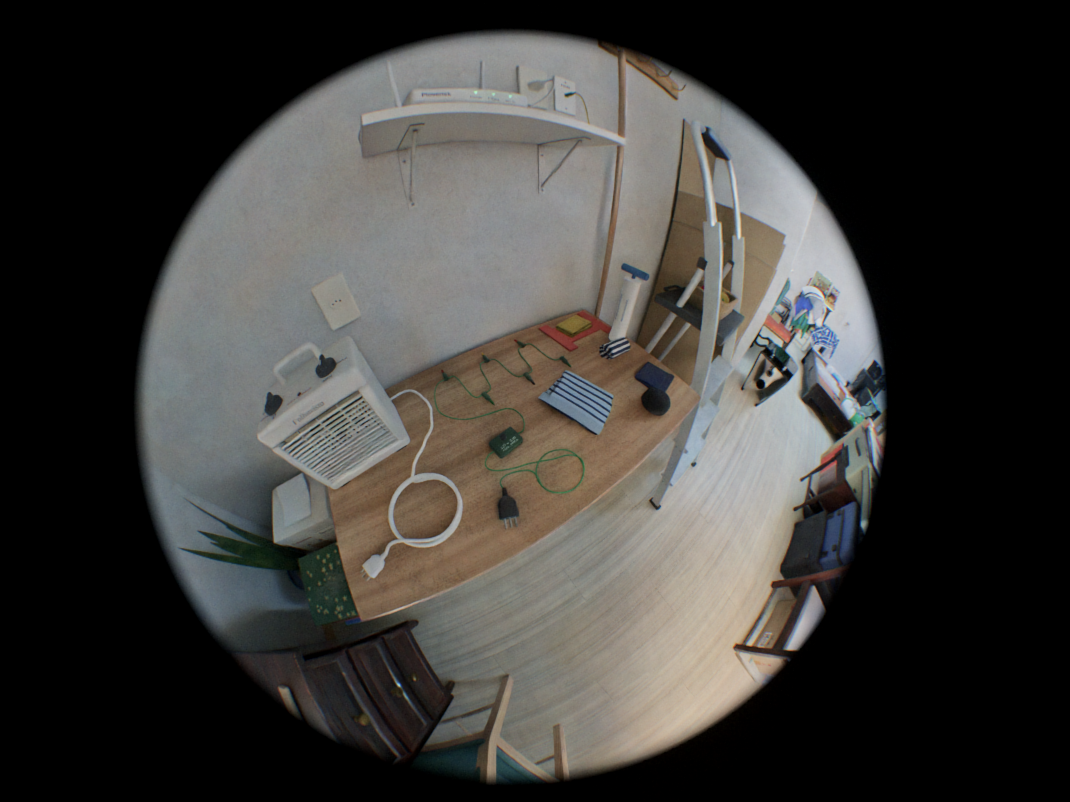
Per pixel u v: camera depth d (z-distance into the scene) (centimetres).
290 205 18.7
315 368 29.4
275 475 53.7
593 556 87.8
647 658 50.9
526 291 65.7
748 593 54.0
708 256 35.8
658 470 110.6
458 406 54.1
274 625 32.2
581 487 40.6
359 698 17.2
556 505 38.8
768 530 71.6
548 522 37.0
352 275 37.1
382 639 43.8
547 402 51.4
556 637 65.6
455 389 57.6
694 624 55.3
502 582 83.5
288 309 32.1
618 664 52.3
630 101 21.9
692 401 51.2
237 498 44.9
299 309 33.9
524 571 86.3
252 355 31.1
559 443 46.7
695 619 56.9
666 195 56.5
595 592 77.1
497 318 67.7
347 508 38.5
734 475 99.8
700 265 39.0
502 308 66.0
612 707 36.6
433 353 64.2
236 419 34.7
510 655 61.2
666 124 28.6
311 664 16.1
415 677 36.4
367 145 15.9
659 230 70.6
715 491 96.7
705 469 106.2
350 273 36.5
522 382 57.9
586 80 16.5
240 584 30.1
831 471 57.8
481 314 63.7
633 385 55.6
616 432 47.4
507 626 70.4
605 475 41.6
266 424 22.6
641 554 84.8
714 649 41.6
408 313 51.4
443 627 69.4
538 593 79.5
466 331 65.2
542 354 64.3
